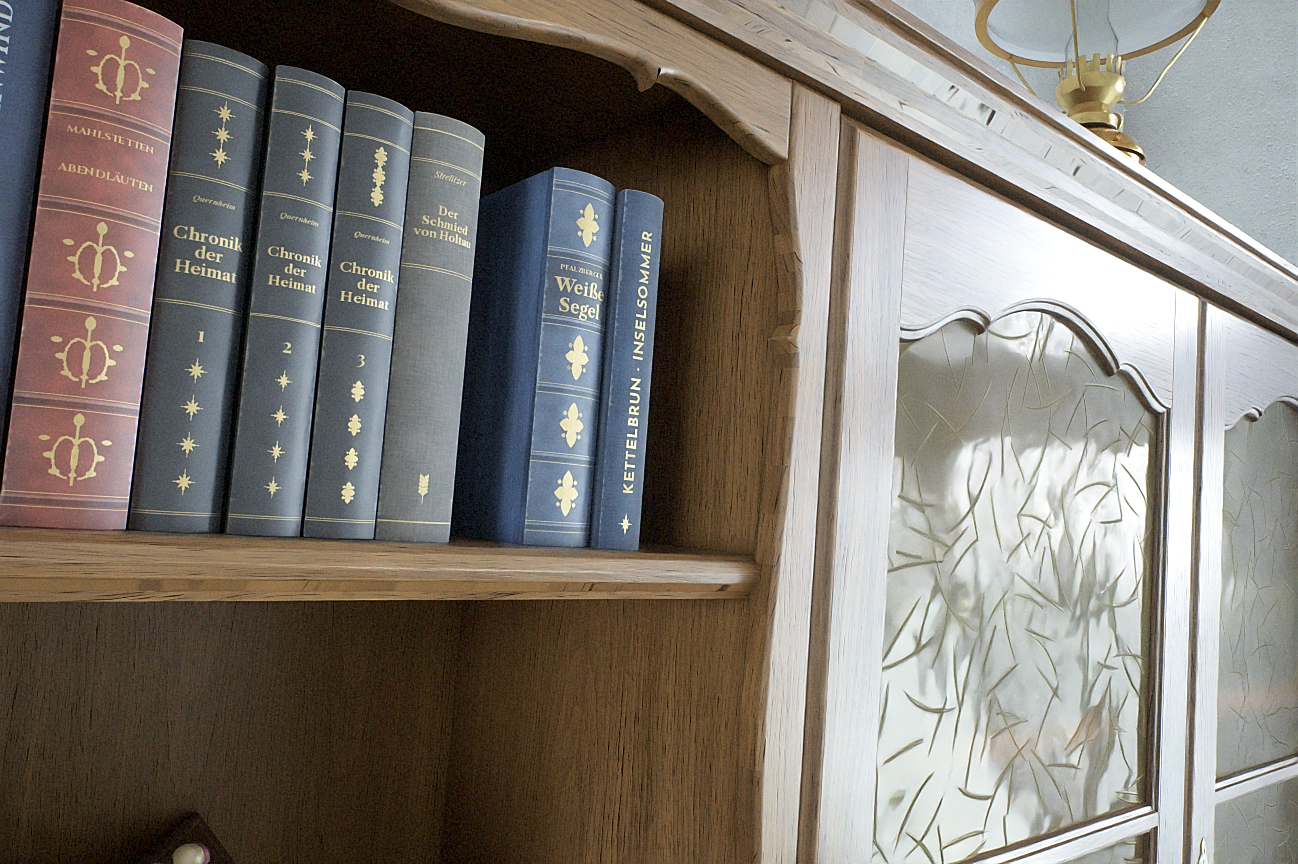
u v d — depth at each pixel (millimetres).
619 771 637
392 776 786
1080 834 752
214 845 676
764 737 520
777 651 527
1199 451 910
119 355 356
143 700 668
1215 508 927
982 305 663
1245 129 1544
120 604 659
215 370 382
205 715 694
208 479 381
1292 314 1049
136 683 665
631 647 641
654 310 526
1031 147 679
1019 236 696
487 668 785
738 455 580
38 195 346
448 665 820
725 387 596
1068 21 1249
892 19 554
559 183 495
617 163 715
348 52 622
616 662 652
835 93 560
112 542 332
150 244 366
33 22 346
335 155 413
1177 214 822
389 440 430
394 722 788
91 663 648
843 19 536
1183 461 879
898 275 600
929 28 573
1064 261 739
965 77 608
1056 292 730
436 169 442
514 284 515
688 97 506
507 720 752
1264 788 1018
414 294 436
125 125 357
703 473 603
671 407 635
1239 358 974
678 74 487
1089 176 731
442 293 442
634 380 513
